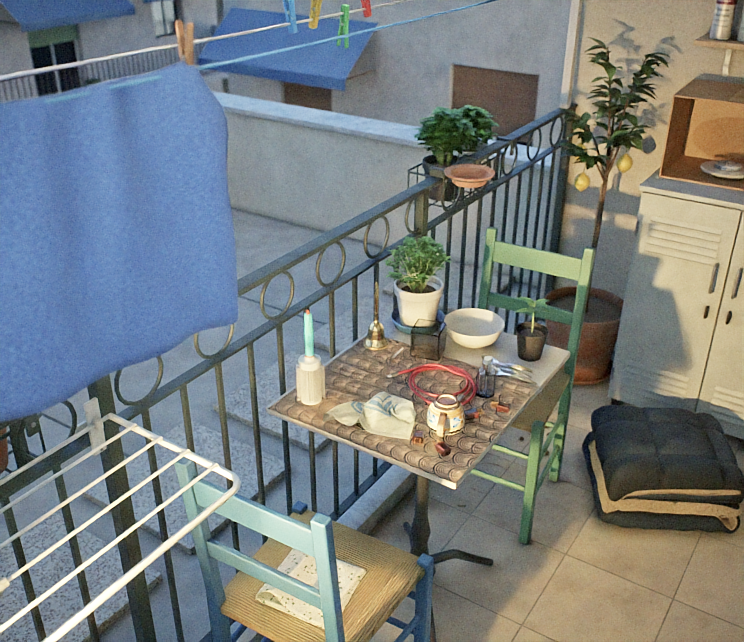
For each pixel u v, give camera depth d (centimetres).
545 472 265.6
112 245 94.1
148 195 98.1
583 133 304.7
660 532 264.1
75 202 91.0
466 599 239.2
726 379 293.3
